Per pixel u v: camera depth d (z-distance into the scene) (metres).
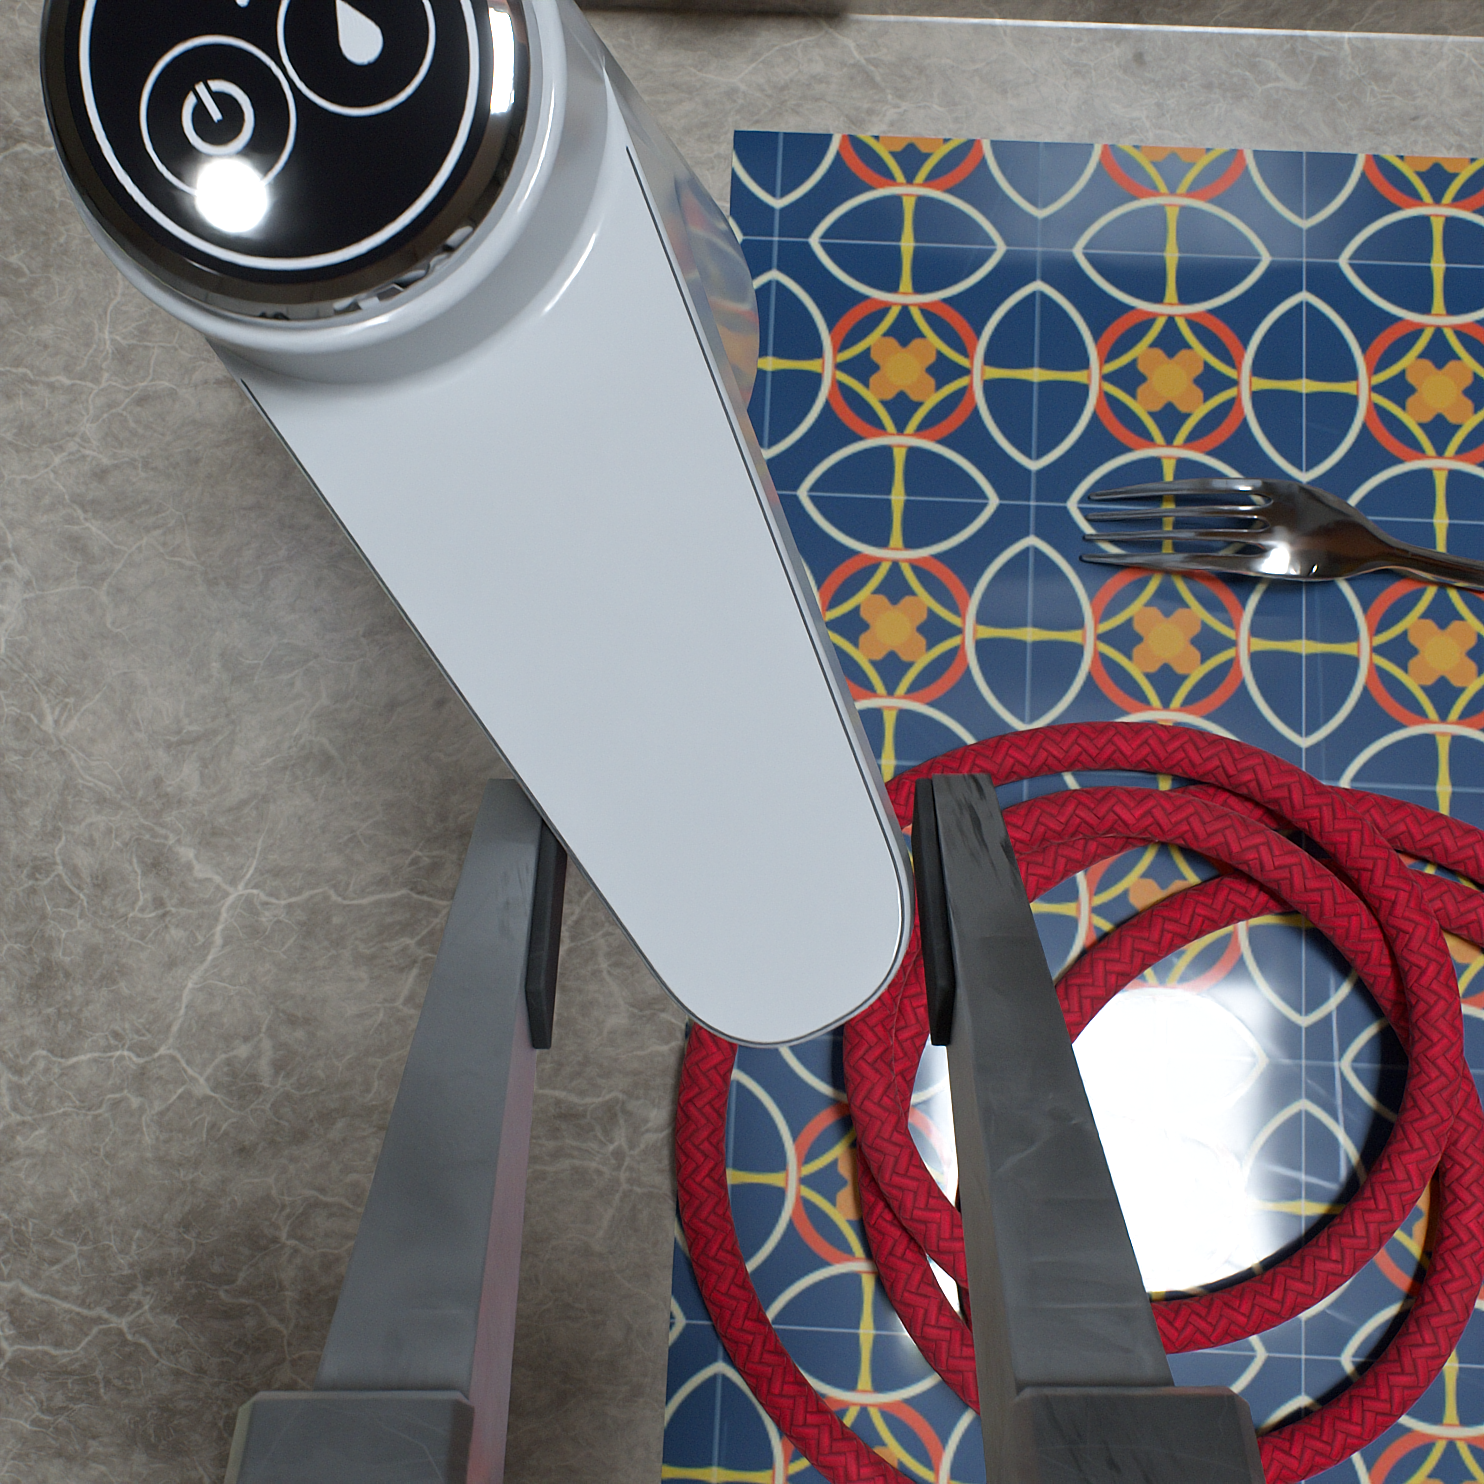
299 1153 0.442
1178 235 0.474
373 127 0.195
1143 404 0.467
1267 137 0.478
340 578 0.464
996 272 0.473
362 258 0.197
